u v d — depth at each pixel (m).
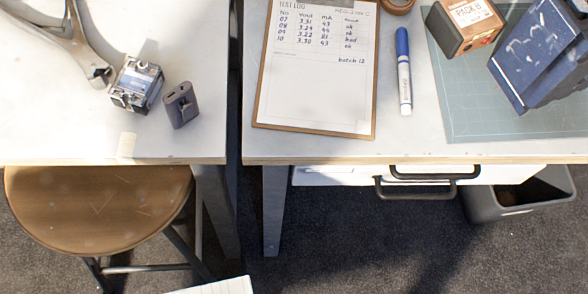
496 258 1.492
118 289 1.411
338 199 1.535
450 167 0.781
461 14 0.665
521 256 1.498
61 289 1.404
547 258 1.499
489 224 1.529
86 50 0.652
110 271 1.217
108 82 0.659
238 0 1.309
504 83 0.669
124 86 0.632
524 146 0.653
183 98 0.591
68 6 0.676
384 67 0.686
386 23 0.712
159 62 0.673
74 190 0.871
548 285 1.470
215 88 0.663
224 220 1.039
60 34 0.681
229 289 0.547
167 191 0.877
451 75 0.684
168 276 1.430
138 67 0.643
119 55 0.674
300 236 1.489
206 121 0.645
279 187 0.861
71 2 0.679
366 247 1.486
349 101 0.660
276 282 1.438
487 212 1.368
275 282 1.438
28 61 0.664
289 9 0.708
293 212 1.514
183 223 1.487
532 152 0.650
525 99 0.642
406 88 0.661
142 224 0.854
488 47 0.703
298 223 1.503
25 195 0.863
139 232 0.848
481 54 0.698
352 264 1.466
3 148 0.619
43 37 0.659
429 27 0.701
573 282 1.477
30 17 0.689
